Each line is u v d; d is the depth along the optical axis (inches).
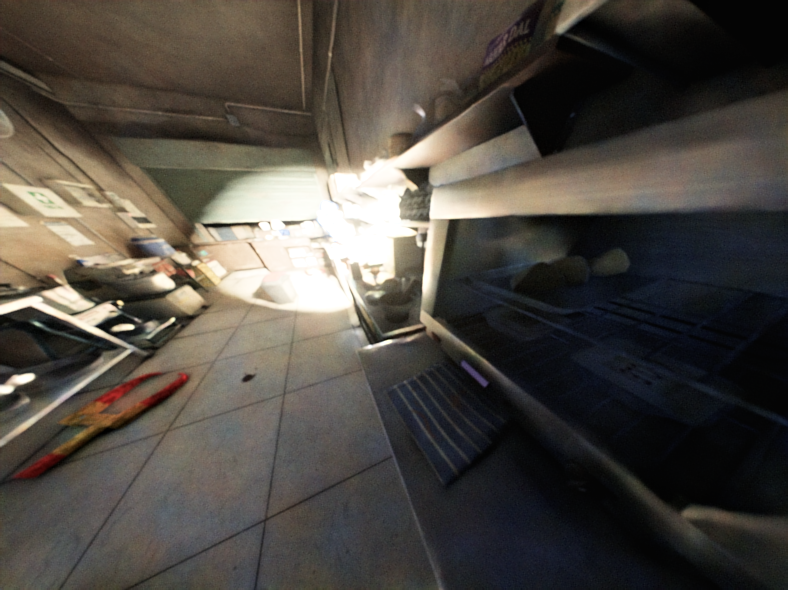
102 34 62.52
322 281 121.08
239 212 128.65
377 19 33.55
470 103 15.50
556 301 9.41
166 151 97.51
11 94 66.76
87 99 83.69
